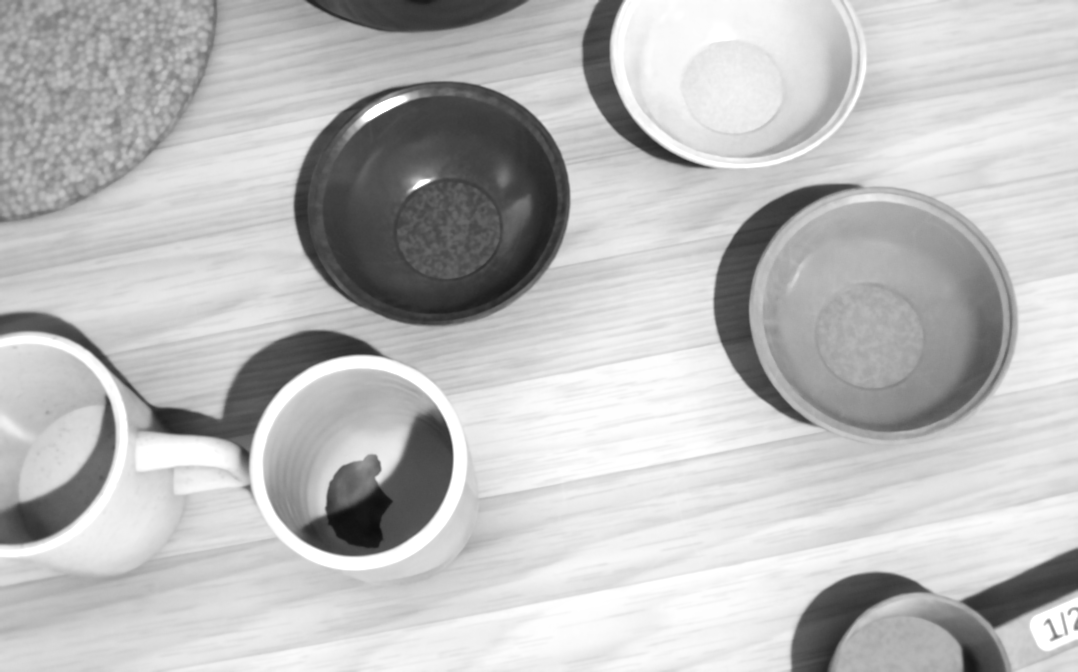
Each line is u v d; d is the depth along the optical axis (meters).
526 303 0.620
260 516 0.598
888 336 0.603
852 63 0.603
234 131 0.648
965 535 0.584
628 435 0.602
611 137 0.640
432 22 0.633
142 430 0.537
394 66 0.654
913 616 0.573
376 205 0.621
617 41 0.609
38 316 0.627
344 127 0.600
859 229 0.599
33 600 0.591
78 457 0.602
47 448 0.603
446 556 0.553
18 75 0.650
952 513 0.587
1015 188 0.626
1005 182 0.627
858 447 0.596
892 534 0.586
